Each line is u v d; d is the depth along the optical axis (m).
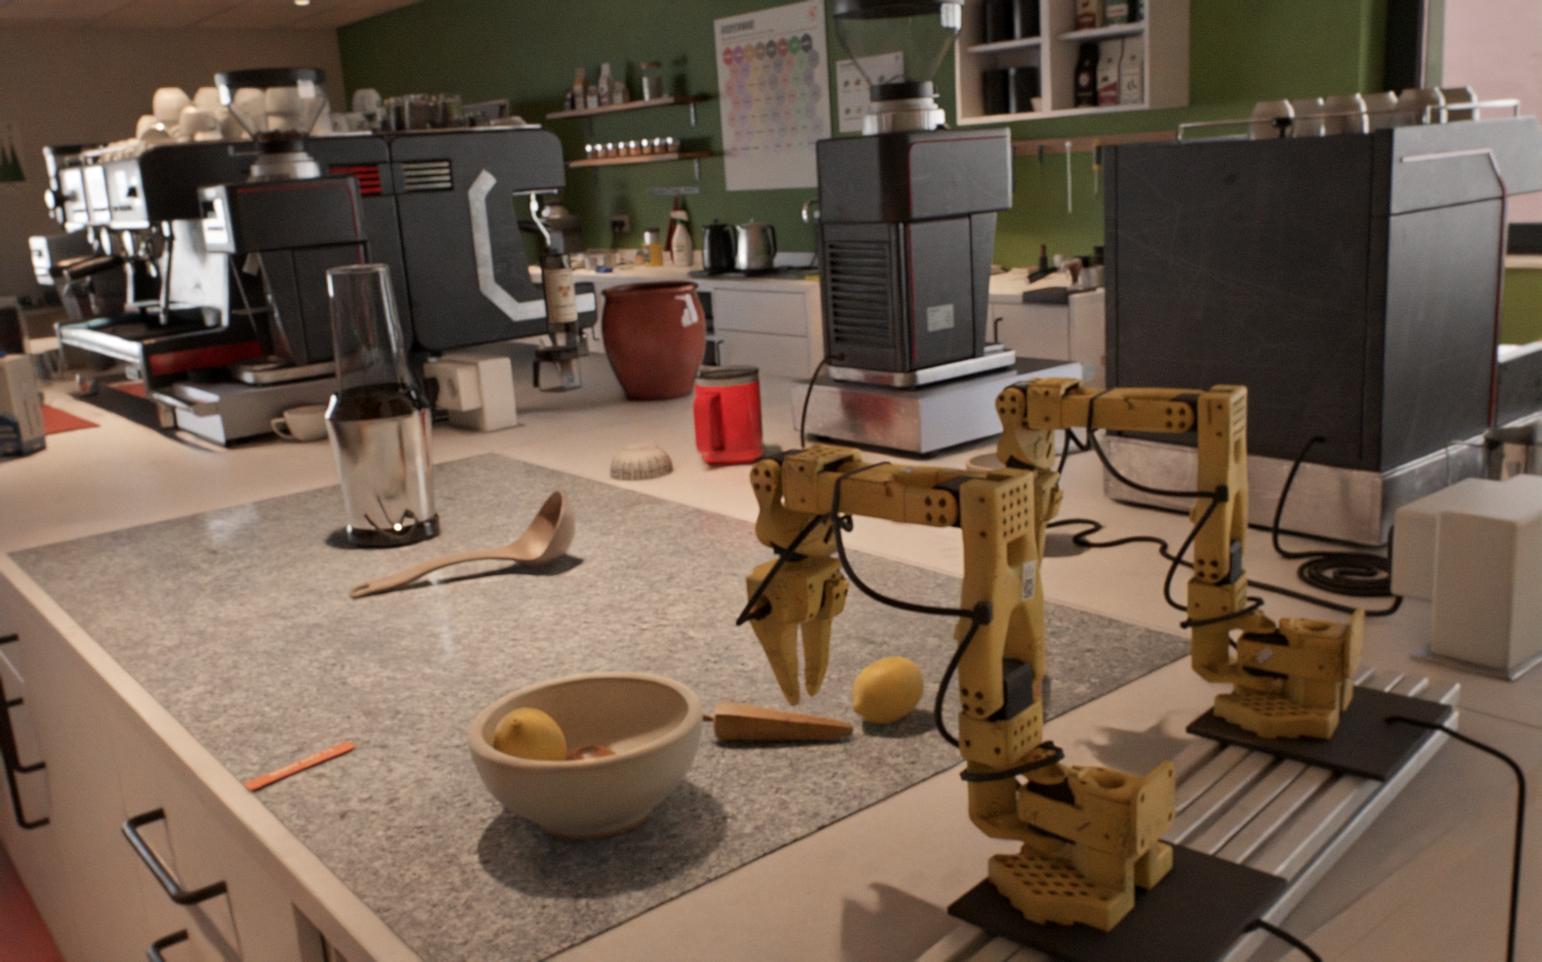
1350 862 0.904
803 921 0.880
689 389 2.905
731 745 1.146
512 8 7.659
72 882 2.008
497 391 2.648
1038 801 0.805
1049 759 0.804
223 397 2.653
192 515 2.116
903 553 1.664
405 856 0.996
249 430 2.695
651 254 6.645
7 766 2.019
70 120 8.634
